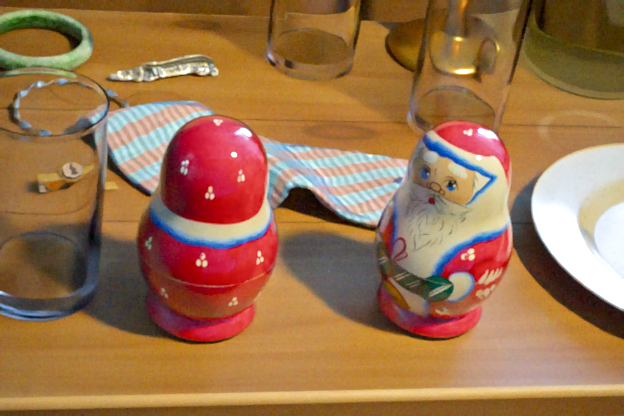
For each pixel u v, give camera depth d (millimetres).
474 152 636
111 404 625
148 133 786
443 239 649
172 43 905
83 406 622
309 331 682
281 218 758
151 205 639
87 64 868
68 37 893
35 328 657
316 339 678
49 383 627
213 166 609
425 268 654
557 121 887
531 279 742
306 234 749
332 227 758
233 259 629
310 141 828
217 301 639
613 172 817
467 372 672
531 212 763
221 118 626
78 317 668
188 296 636
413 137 847
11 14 882
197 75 875
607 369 688
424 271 655
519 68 940
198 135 615
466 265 653
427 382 662
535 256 760
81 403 622
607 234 779
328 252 738
